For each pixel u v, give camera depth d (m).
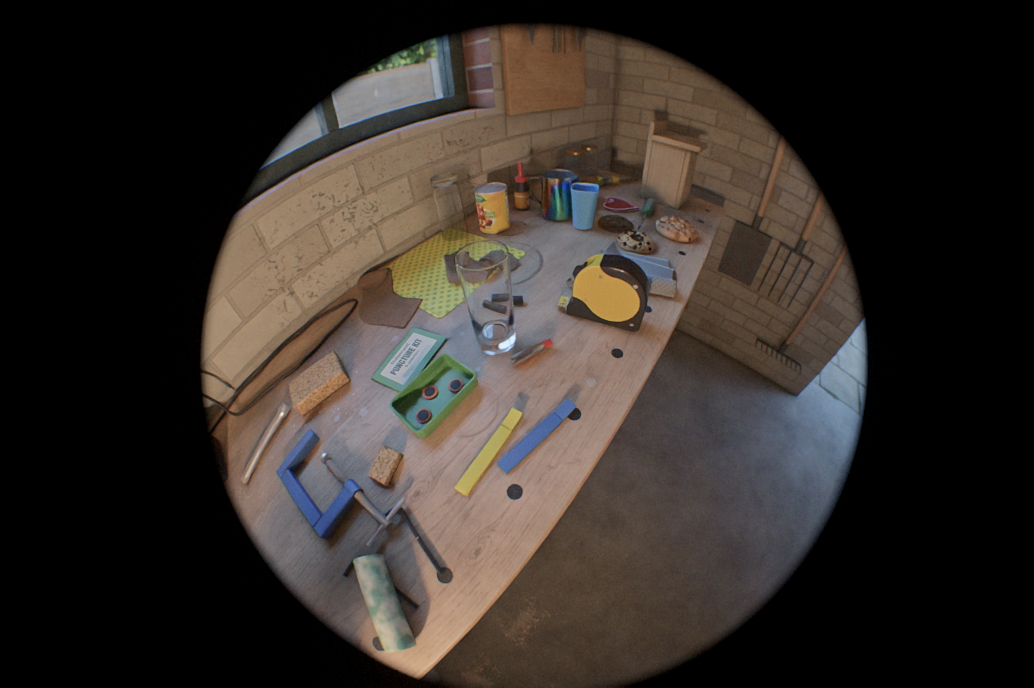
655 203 0.719
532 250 0.598
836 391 1.284
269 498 0.281
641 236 0.591
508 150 0.721
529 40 0.497
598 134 1.022
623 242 0.593
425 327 0.468
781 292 1.070
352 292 0.549
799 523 0.883
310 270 0.461
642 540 0.974
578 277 0.406
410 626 0.209
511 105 0.611
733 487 1.056
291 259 0.416
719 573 0.841
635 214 0.712
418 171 0.550
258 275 0.369
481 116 0.585
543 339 0.440
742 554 0.868
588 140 0.992
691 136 0.903
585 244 0.609
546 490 0.305
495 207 0.603
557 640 0.758
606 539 0.990
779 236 0.927
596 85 0.829
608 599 0.845
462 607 0.227
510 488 0.307
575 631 0.776
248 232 0.317
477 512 0.291
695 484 1.090
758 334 1.291
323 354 0.443
